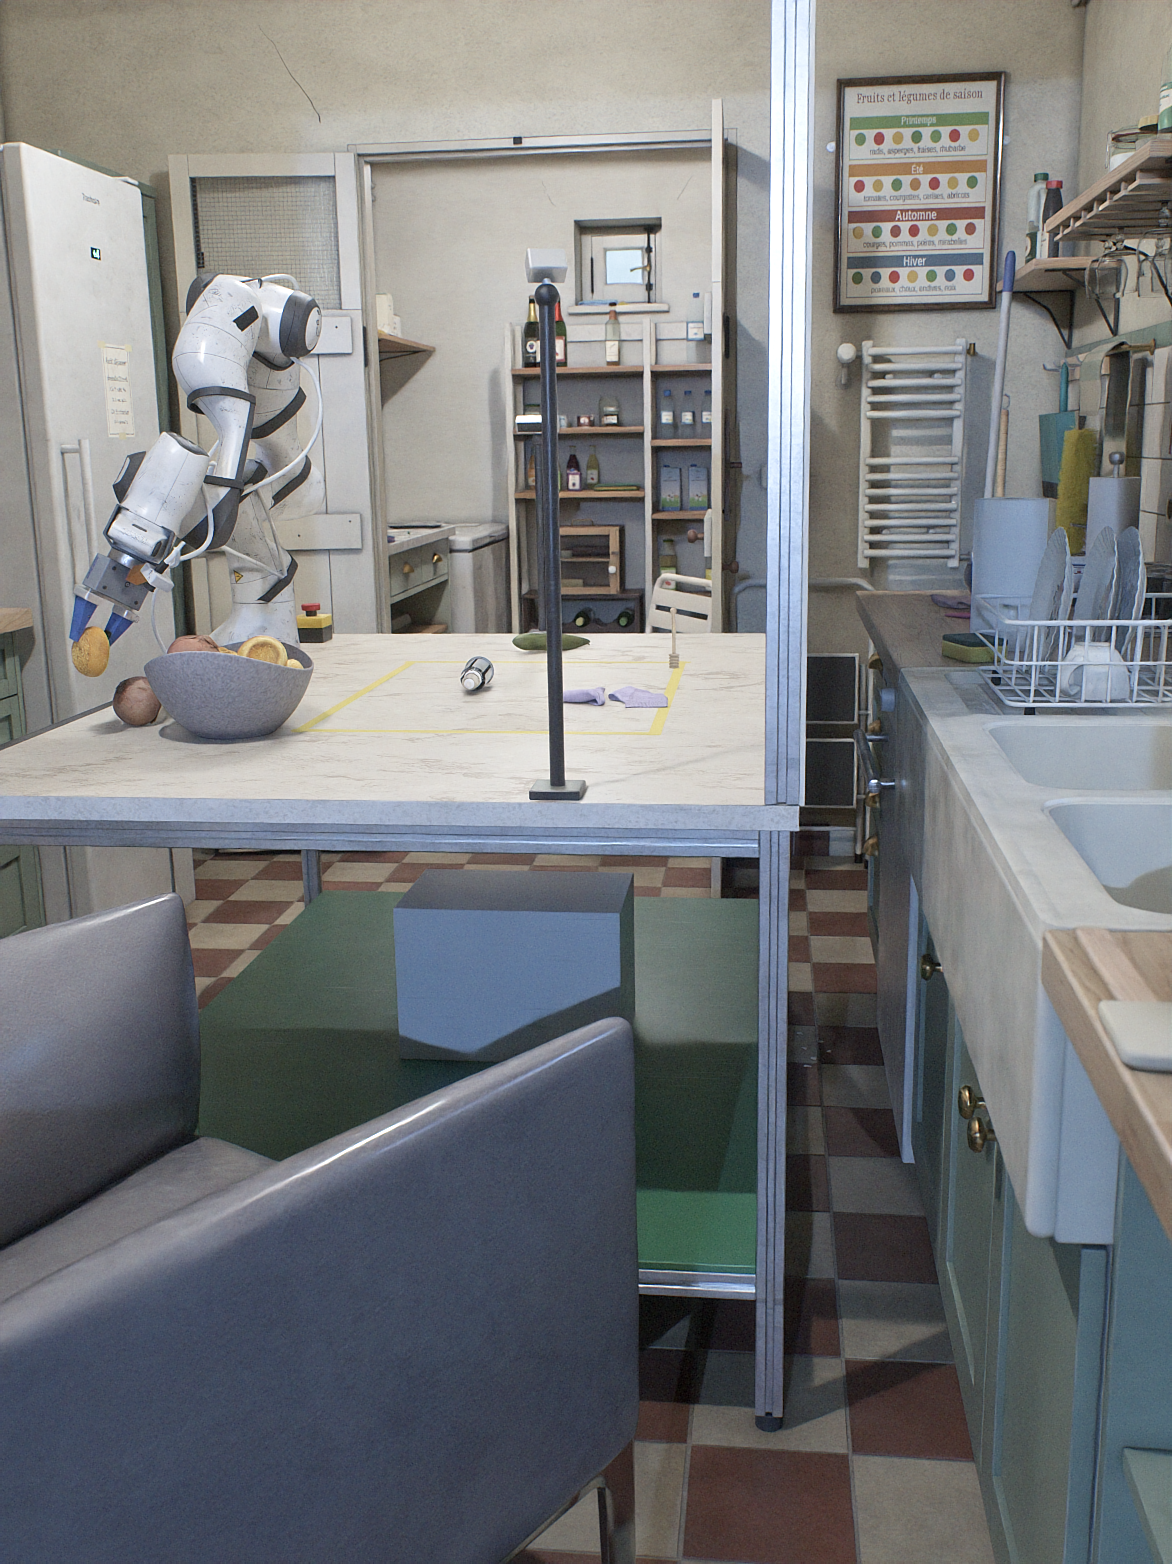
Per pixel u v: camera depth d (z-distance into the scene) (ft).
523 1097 4.057
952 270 13.510
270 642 7.281
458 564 20.240
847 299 13.668
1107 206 8.233
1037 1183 3.531
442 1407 3.901
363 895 11.226
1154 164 7.450
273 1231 3.398
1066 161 13.218
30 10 13.966
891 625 8.770
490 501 23.477
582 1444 4.457
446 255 22.740
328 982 9.427
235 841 5.995
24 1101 4.854
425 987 8.127
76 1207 5.096
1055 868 3.855
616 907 7.998
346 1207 3.562
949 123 13.248
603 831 5.794
